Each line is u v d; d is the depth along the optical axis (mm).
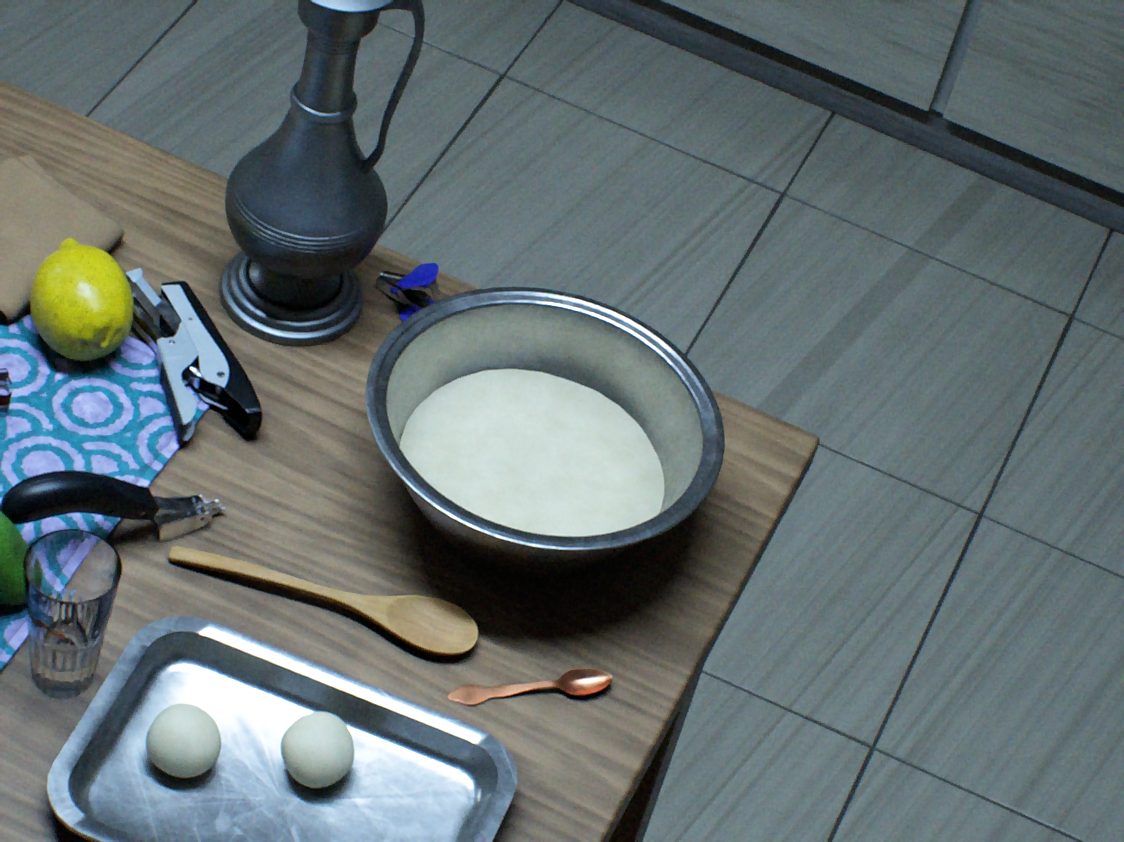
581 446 2139
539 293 2160
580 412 2162
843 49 3797
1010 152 3838
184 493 2096
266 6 3849
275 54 3783
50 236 2224
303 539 2087
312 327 2219
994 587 3356
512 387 2166
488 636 2056
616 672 2054
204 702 1967
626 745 2010
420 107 3762
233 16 3821
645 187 3735
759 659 3213
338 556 2082
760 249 3692
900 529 3393
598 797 1974
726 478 2208
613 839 2544
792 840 3046
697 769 3089
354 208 2150
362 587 2066
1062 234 3826
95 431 2116
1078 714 3243
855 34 3775
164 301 2198
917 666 3249
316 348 2223
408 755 1968
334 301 2232
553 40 3911
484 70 3839
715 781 3082
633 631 2084
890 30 3750
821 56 3818
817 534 3362
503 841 1934
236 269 2244
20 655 1967
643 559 2134
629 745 2011
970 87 3755
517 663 2043
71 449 2100
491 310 2149
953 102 3780
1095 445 3554
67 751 1889
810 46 3815
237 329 2222
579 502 2101
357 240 2157
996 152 3847
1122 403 3617
